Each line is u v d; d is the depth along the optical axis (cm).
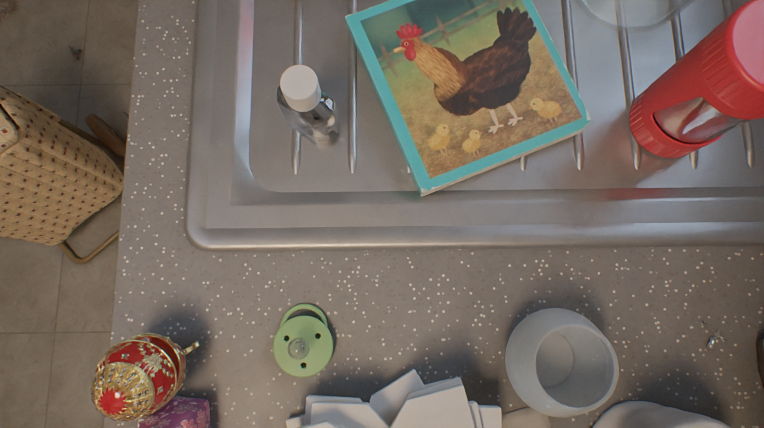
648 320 37.1
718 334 36.7
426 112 39.0
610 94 40.8
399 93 39.3
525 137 38.5
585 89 40.9
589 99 40.7
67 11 142.5
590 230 38.0
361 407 31.7
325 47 41.7
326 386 36.3
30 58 139.9
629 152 39.9
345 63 41.4
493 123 38.8
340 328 37.1
